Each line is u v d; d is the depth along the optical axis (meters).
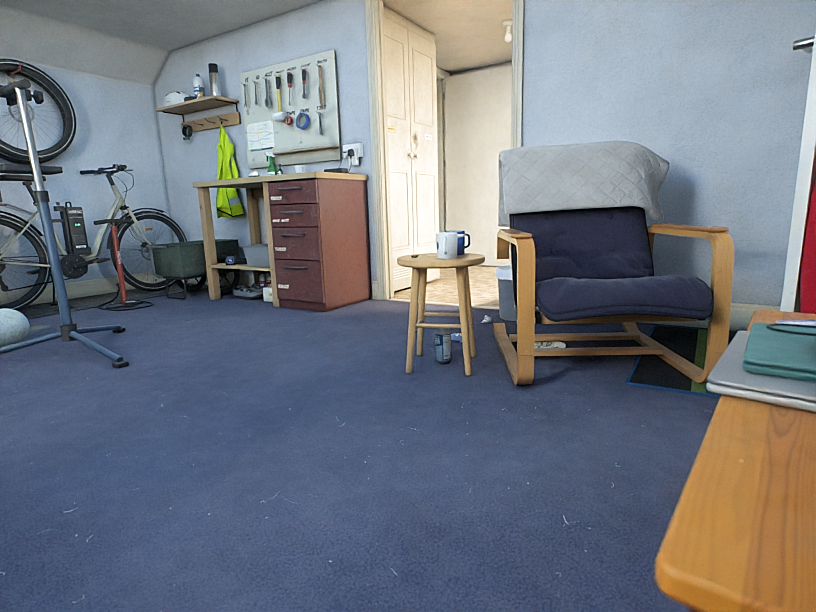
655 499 1.064
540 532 0.969
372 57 3.184
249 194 3.945
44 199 2.224
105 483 1.199
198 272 3.783
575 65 2.567
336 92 3.364
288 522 1.026
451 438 1.375
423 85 3.912
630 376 1.802
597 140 2.578
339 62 3.340
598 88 2.530
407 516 1.033
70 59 3.804
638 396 1.628
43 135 3.759
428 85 3.978
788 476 0.445
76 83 3.922
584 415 1.496
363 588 0.840
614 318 1.672
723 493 0.423
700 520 0.388
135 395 1.785
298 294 3.214
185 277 3.703
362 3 3.163
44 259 3.512
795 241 1.653
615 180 2.052
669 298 1.567
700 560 0.345
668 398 1.603
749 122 2.229
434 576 0.862
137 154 4.378
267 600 0.821
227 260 3.612
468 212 5.264
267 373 1.983
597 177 2.066
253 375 1.964
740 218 2.313
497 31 4.005
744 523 0.383
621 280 1.620
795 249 1.656
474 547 0.932
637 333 2.308
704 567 0.338
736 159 2.279
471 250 5.328
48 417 1.612
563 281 1.640
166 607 0.813
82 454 1.351
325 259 3.091
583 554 0.904
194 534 0.997
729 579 0.327
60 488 1.183
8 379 2.012
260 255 3.430
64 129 3.835
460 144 5.169
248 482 1.183
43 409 1.681
